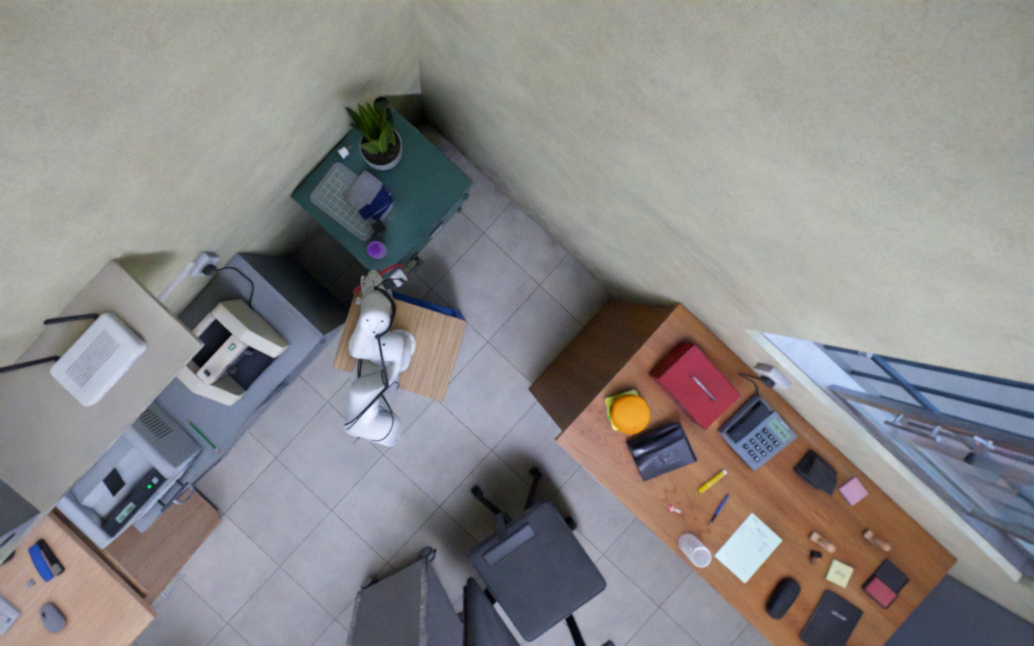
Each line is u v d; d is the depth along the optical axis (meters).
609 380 1.859
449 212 2.000
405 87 2.020
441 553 2.573
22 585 1.830
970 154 0.603
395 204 1.833
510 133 1.793
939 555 1.834
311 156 1.745
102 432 1.159
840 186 0.799
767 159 0.877
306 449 2.586
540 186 2.035
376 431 1.348
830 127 0.722
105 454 1.663
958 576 2.006
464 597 1.944
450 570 2.571
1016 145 0.557
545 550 2.115
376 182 1.795
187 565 2.571
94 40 0.704
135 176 1.013
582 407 1.921
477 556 2.124
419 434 2.588
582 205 1.830
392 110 1.841
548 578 2.111
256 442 2.586
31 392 1.161
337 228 1.831
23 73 0.655
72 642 1.825
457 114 2.100
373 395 1.313
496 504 2.579
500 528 2.051
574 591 2.113
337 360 2.009
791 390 1.722
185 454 1.723
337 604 2.567
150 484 1.631
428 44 1.690
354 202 1.797
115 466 1.647
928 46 0.543
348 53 1.380
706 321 1.816
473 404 2.591
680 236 1.405
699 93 0.874
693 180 1.117
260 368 1.819
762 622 1.828
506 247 2.610
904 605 1.830
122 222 1.098
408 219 1.832
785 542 1.835
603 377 1.969
